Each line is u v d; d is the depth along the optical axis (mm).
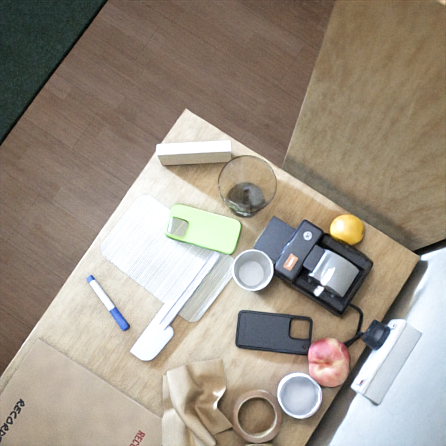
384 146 1087
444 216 1223
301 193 1477
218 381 1410
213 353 1427
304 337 1432
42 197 2392
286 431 1403
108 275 1452
